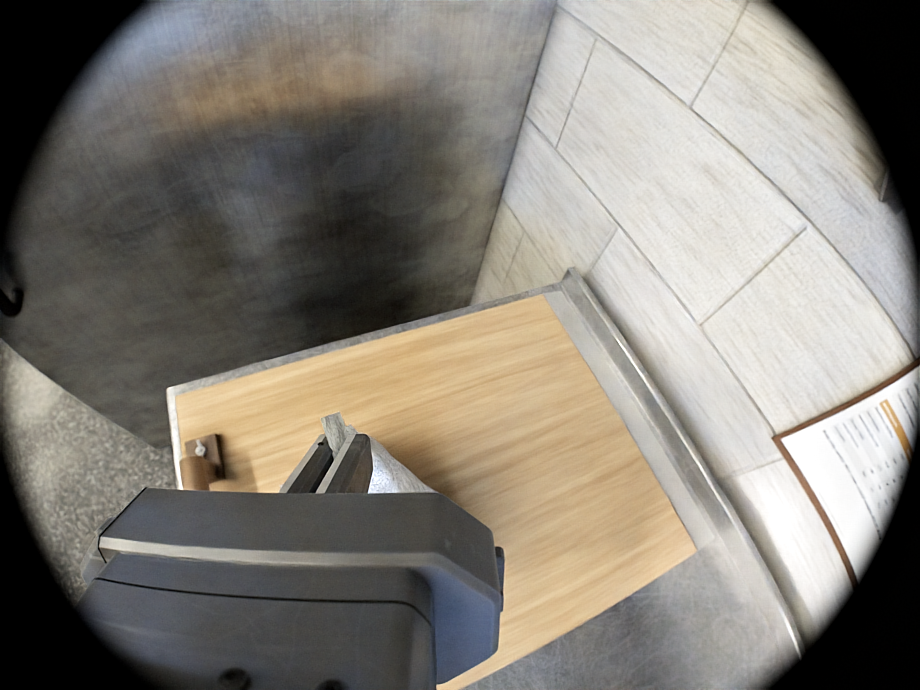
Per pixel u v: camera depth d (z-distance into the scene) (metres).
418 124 0.698
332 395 0.550
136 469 1.248
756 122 0.392
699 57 0.423
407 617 0.079
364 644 0.072
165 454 1.290
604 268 0.694
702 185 0.480
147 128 0.513
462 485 0.513
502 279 1.059
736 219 0.452
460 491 0.509
